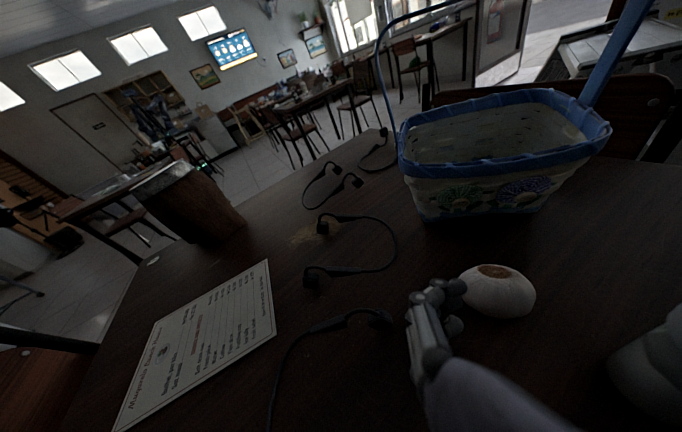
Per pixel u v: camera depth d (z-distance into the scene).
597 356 0.150
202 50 4.596
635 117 0.291
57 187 4.425
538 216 0.249
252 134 5.455
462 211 0.258
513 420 0.056
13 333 0.333
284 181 0.611
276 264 0.346
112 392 0.267
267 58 5.218
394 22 0.174
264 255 0.375
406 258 0.268
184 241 0.535
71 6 3.067
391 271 0.261
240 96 5.286
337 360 0.206
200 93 4.889
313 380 0.200
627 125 0.300
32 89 3.757
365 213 0.367
